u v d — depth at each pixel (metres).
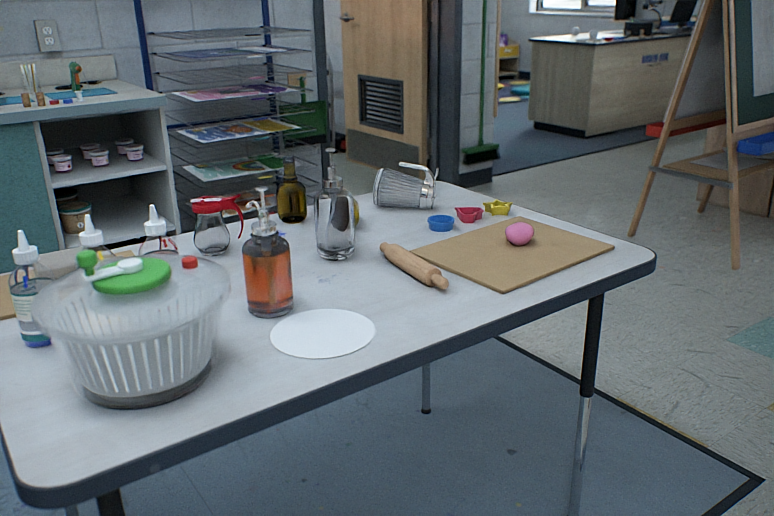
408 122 4.357
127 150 2.633
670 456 1.881
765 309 2.691
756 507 1.696
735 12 2.834
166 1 2.964
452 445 1.945
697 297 2.803
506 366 2.334
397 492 1.771
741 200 3.783
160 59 3.021
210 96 2.832
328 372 0.995
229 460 1.903
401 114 4.387
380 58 4.426
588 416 1.544
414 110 4.282
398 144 4.492
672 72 5.936
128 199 3.001
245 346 1.072
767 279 2.954
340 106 5.392
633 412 2.070
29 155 2.269
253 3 3.189
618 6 7.269
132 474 0.822
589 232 1.518
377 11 4.334
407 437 1.983
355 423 2.050
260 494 1.774
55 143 2.839
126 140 2.721
